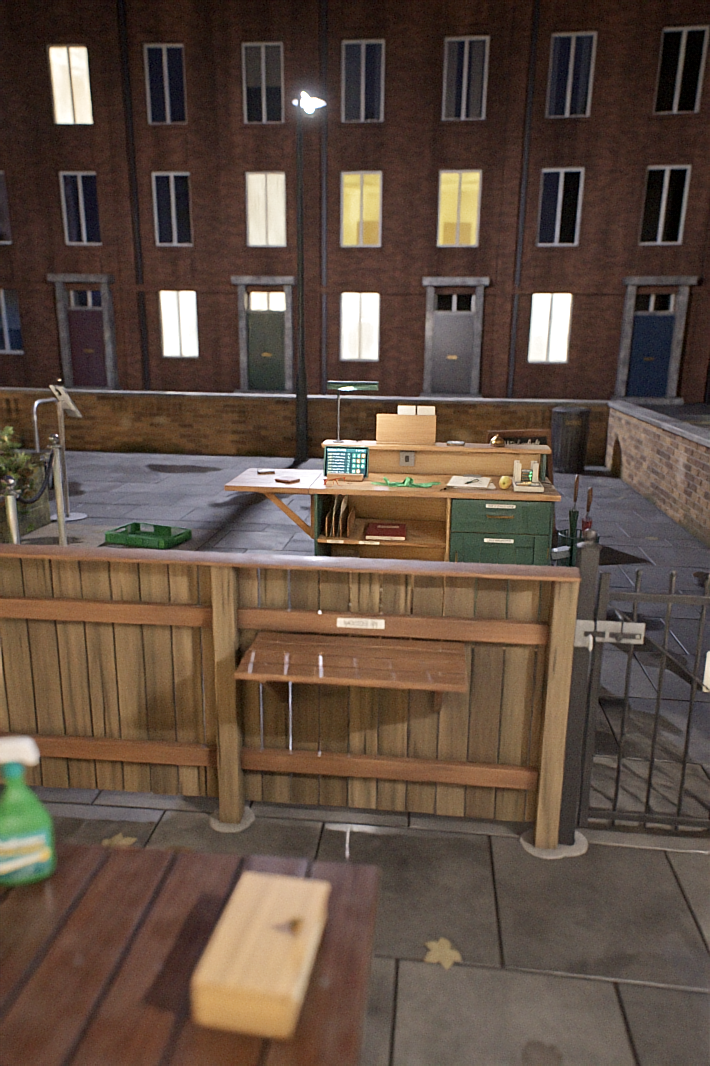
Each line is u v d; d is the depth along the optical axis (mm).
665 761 3282
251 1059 1077
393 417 4452
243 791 2847
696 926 2380
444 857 2651
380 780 2786
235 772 2756
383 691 2697
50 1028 1124
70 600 2714
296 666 2371
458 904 2437
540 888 2513
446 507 4487
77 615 2708
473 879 2548
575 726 2606
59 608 2709
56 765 2917
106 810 2892
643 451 8846
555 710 2564
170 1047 1101
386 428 4472
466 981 2154
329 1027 1125
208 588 2671
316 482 4226
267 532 6974
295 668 2357
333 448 4313
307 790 2829
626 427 9692
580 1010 2074
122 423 11549
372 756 2751
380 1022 2025
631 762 3262
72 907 1359
